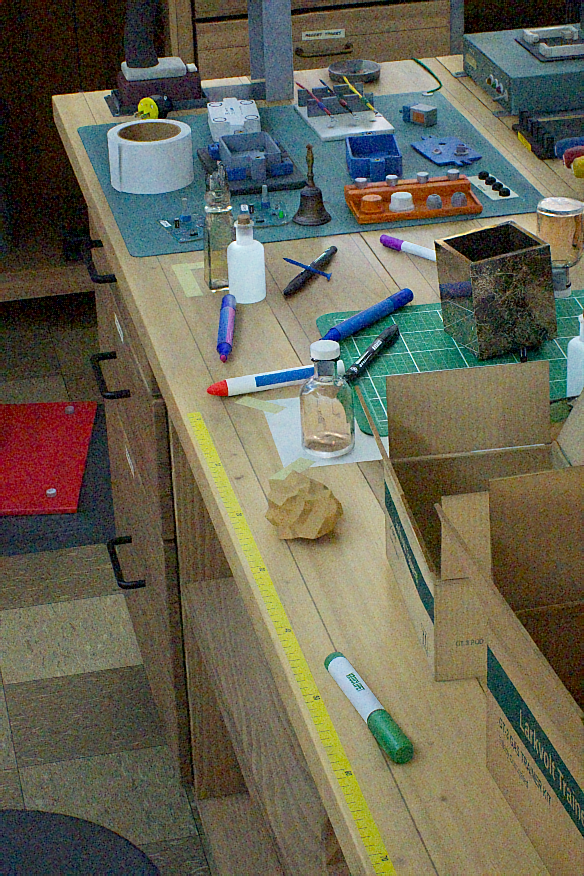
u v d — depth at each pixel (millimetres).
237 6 4005
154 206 2538
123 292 2377
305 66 4085
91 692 3224
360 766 1480
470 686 1567
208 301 2266
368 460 1908
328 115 2811
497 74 2838
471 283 2047
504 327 2078
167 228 2460
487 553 1527
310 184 2452
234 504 1842
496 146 2698
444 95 2906
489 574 1537
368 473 1886
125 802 2964
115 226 2487
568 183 2560
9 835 1854
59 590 3508
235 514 1825
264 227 2458
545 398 1713
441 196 2516
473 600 1546
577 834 1295
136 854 1821
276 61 2883
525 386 1708
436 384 1697
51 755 3075
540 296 2079
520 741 1383
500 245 2136
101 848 1831
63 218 4675
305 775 2239
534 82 2790
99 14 4673
